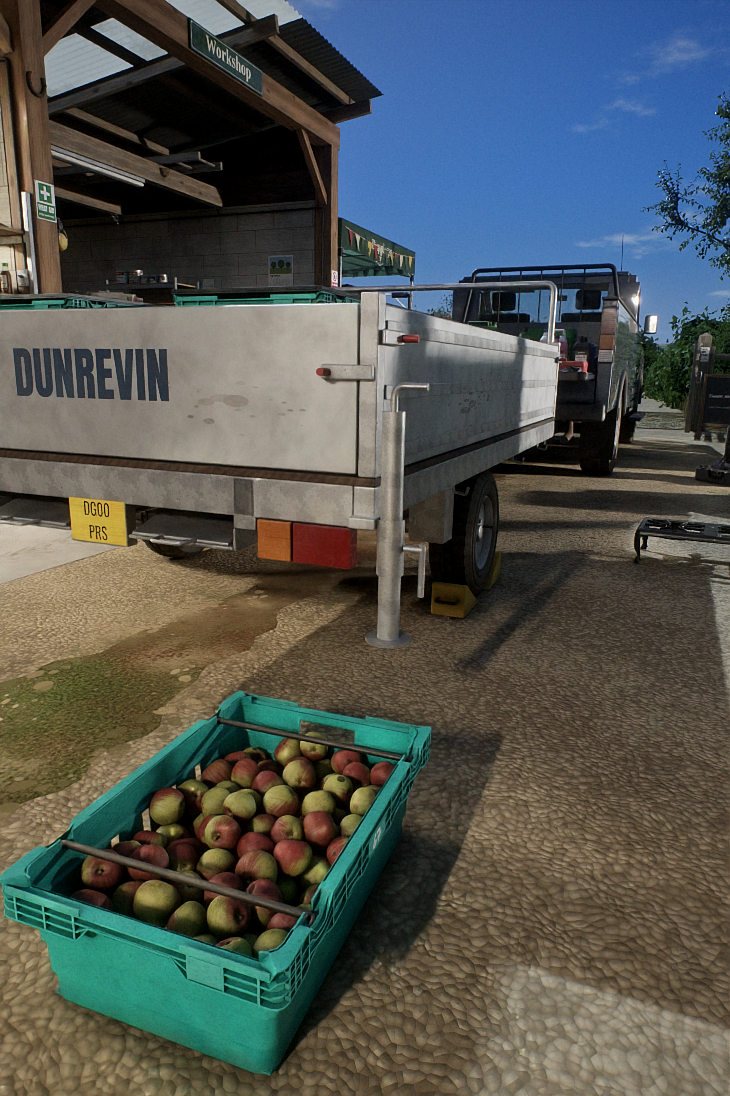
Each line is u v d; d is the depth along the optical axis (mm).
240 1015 846
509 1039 924
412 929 1103
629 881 1215
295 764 1261
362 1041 918
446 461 1996
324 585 2850
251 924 950
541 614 2551
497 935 1094
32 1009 956
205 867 1029
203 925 921
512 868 1242
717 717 1803
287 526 1610
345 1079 868
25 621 2399
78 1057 892
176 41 5011
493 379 2416
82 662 2072
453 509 2499
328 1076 872
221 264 8014
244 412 1607
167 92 6670
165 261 8279
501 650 2218
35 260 4148
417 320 1662
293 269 7701
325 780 1289
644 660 2155
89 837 1035
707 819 1388
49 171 4141
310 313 1497
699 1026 946
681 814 1402
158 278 8362
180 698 1858
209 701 1844
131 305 2087
